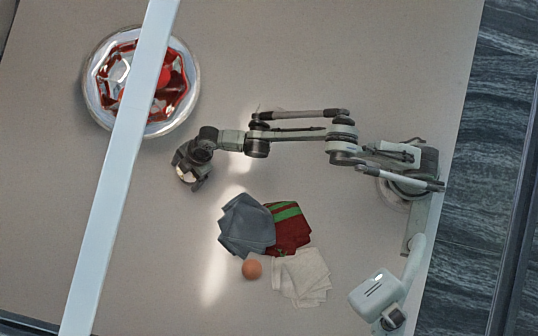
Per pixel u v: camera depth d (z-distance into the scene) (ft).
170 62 8.046
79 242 8.172
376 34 8.503
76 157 8.299
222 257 8.157
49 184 8.257
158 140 8.328
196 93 7.904
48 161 8.292
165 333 8.043
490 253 10.659
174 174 8.278
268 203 8.155
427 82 8.430
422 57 8.469
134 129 4.646
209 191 8.254
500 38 11.092
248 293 8.106
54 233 8.184
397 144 7.426
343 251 8.171
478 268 10.630
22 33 8.491
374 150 7.293
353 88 8.417
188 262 8.148
